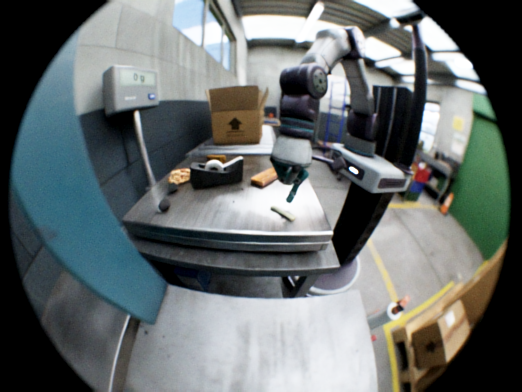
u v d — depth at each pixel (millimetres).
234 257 313
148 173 439
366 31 949
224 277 694
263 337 125
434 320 240
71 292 88
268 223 289
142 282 118
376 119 333
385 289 771
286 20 1298
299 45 2366
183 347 103
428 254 899
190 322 132
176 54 447
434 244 977
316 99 195
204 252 320
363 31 1004
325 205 1709
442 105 1083
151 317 115
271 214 311
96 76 135
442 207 1471
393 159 386
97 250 68
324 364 87
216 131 784
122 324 99
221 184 418
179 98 625
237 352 108
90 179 64
